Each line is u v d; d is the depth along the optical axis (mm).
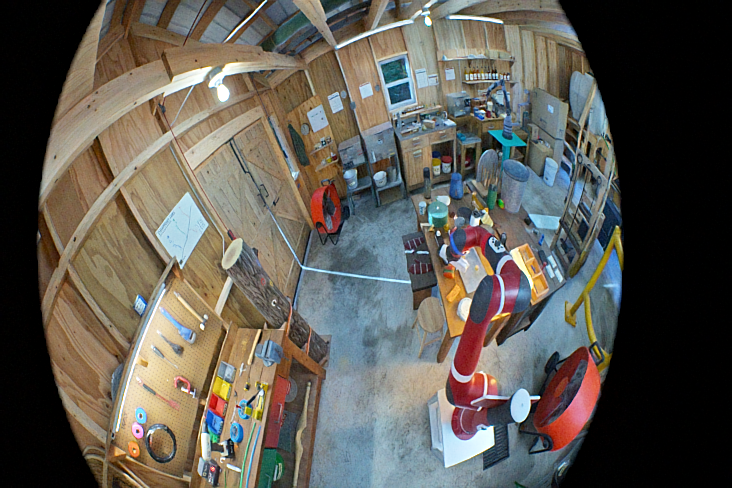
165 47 658
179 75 391
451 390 467
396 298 1894
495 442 529
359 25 1813
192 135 1184
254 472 589
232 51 698
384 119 2741
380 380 1443
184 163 1050
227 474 581
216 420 867
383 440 1083
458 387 438
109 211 429
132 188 621
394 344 1596
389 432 1107
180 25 679
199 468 512
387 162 3220
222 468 610
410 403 1182
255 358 1129
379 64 2171
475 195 1148
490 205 1073
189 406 744
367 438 1150
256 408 862
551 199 1063
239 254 990
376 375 1491
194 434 727
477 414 390
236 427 803
